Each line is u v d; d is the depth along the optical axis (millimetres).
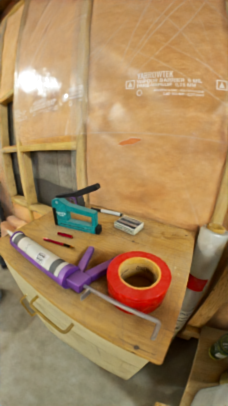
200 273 444
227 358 430
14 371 470
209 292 546
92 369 582
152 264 299
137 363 245
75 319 237
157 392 450
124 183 613
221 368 393
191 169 466
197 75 334
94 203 726
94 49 435
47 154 943
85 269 329
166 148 487
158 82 403
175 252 410
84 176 706
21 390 380
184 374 524
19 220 1237
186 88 367
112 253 407
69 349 681
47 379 484
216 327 642
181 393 422
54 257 314
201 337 572
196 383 361
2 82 776
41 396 383
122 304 238
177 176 500
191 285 468
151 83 401
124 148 549
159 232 503
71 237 455
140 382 513
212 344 509
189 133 421
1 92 811
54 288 292
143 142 511
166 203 547
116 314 248
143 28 325
